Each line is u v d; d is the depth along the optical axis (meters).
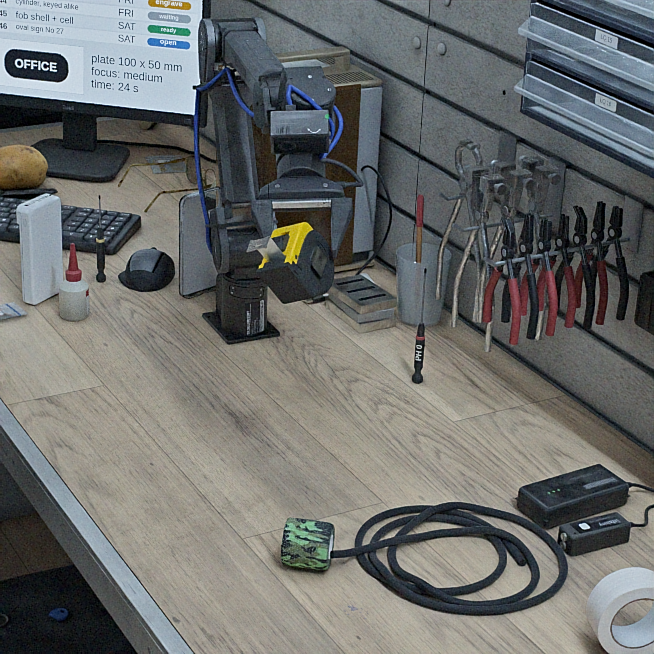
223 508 1.828
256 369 2.151
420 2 2.268
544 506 1.807
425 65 2.287
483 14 2.137
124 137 3.002
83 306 2.258
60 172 2.779
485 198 1.994
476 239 2.136
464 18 2.178
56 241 2.309
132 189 2.753
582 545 1.765
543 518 1.809
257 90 1.931
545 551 1.775
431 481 1.903
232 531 1.785
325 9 2.514
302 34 2.595
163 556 1.734
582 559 1.764
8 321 2.254
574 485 1.848
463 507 1.830
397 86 2.363
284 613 1.648
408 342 2.247
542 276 1.930
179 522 1.797
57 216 2.296
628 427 2.015
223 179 2.196
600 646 1.620
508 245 1.847
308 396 2.086
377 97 2.367
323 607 1.661
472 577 1.723
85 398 2.055
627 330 1.982
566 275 1.891
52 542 3.230
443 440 1.995
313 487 1.879
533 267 1.904
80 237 2.496
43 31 2.768
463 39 2.208
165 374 2.126
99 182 2.777
